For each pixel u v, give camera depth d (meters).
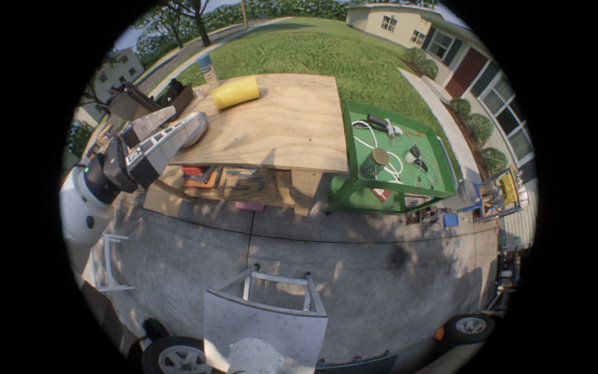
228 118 0.375
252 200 0.903
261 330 0.295
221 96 0.331
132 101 0.178
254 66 1.972
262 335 0.288
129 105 0.186
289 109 0.383
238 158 0.322
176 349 0.369
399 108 1.603
